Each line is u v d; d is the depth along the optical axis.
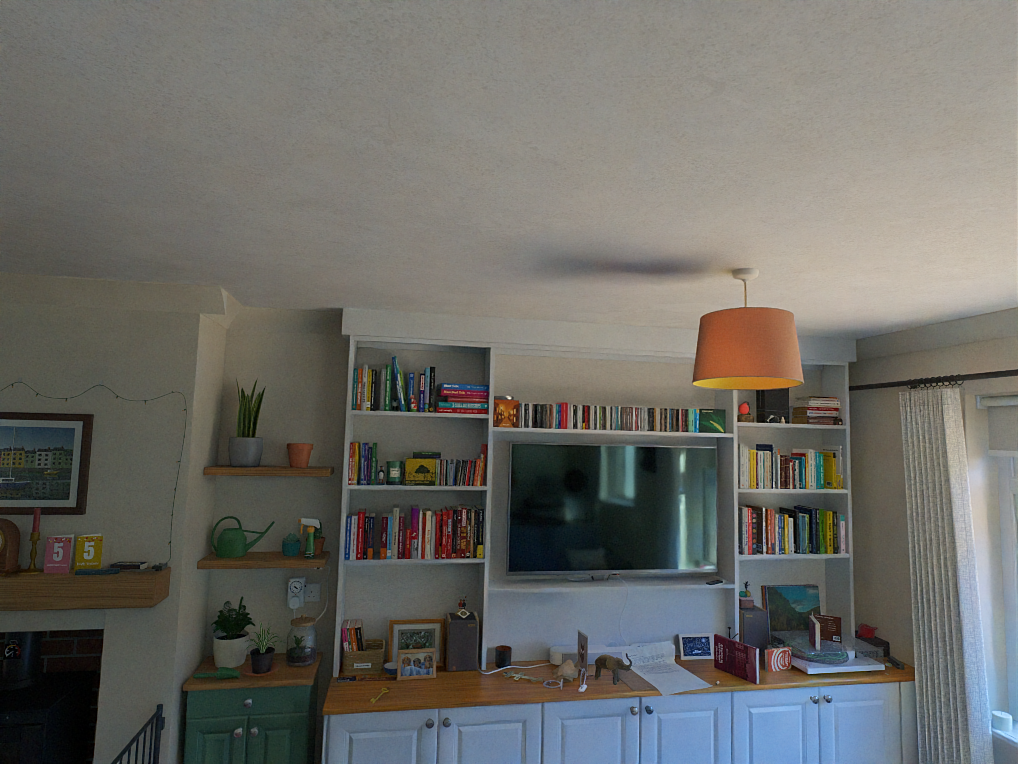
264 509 2.931
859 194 1.417
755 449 3.438
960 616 2.678
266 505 2.934
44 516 2.402
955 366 2.891
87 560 2.347
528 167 1.318
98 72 1.002
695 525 3.215
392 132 1.179
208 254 2.044
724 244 1.804
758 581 3.374
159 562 2.465
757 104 1.048
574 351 3.086
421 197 1.501
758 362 1.878
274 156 1.296
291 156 1.294
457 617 2.909
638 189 1.420
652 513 3.176
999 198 1.419
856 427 3.499
